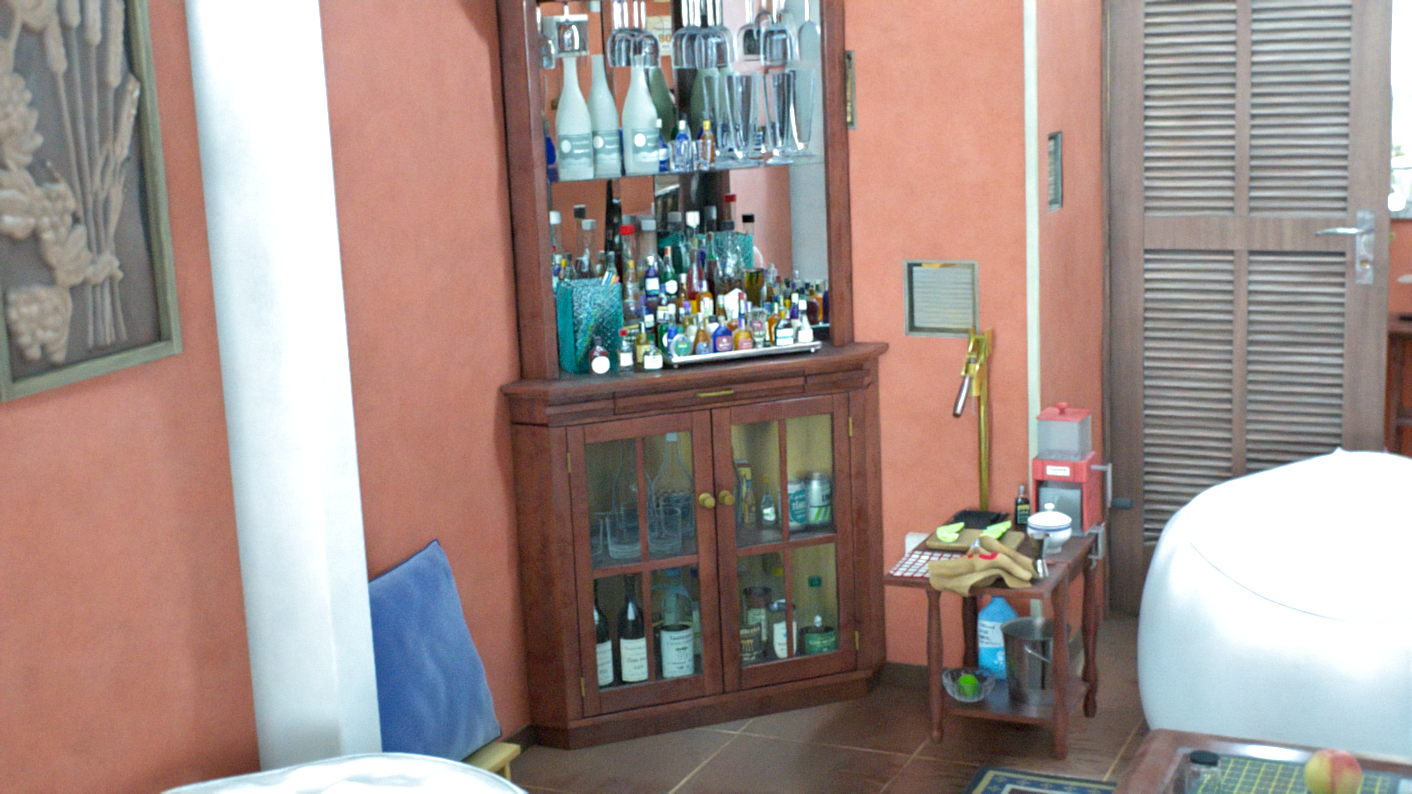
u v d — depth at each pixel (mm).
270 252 3291
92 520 3115
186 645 3339
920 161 4440
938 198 4439
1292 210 4799
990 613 4475
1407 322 5596
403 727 3664
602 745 4447
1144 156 4922
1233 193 4841
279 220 3269
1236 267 4871
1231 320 4925
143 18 3110
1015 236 4380
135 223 3147
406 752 3665
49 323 2965
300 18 3244
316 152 3301
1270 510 4243
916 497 4616
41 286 2952
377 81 3781
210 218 3331
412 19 3882
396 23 3832
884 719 4526
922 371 4544
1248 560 3988
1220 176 4865
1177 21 4836
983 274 4431
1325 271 4804
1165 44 4854
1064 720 4216
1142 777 3037
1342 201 4740
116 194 3092
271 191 3264
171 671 3307
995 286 4425
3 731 2960
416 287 3939
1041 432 4489
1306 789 2991
